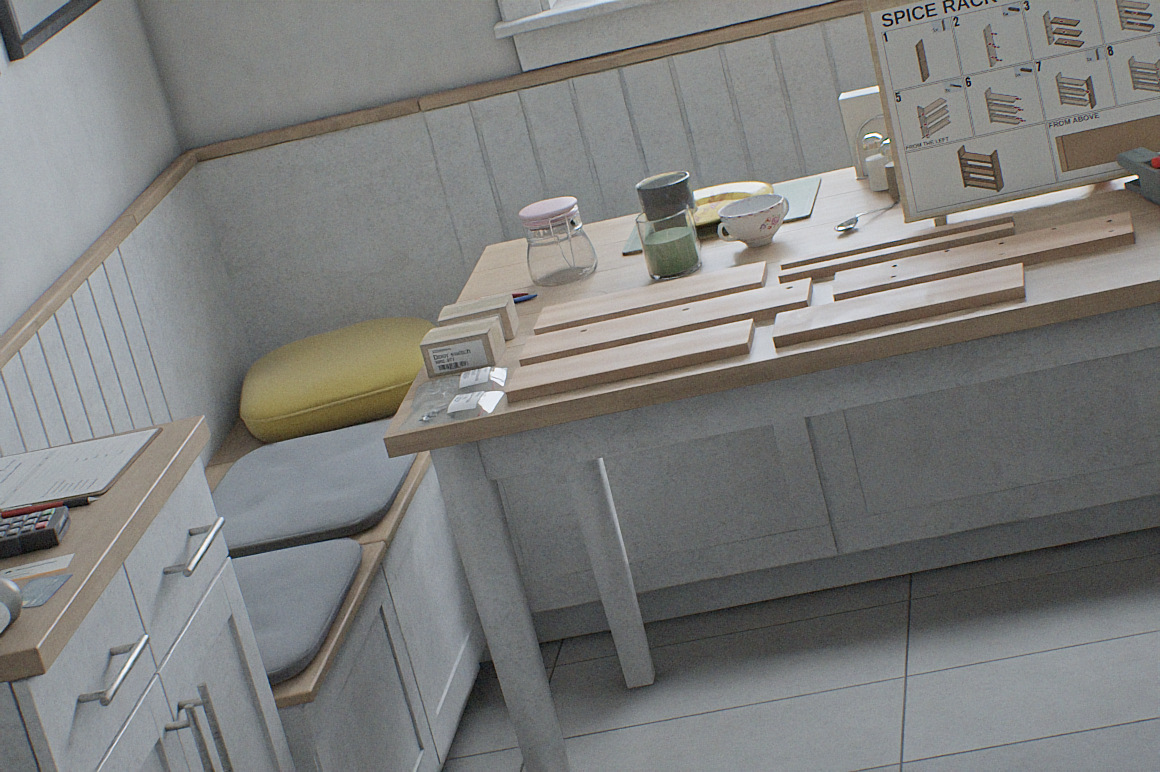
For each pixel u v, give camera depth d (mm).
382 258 5413
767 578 5122
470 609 5035
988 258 3985
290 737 4041
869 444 4981
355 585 4366
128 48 5239
